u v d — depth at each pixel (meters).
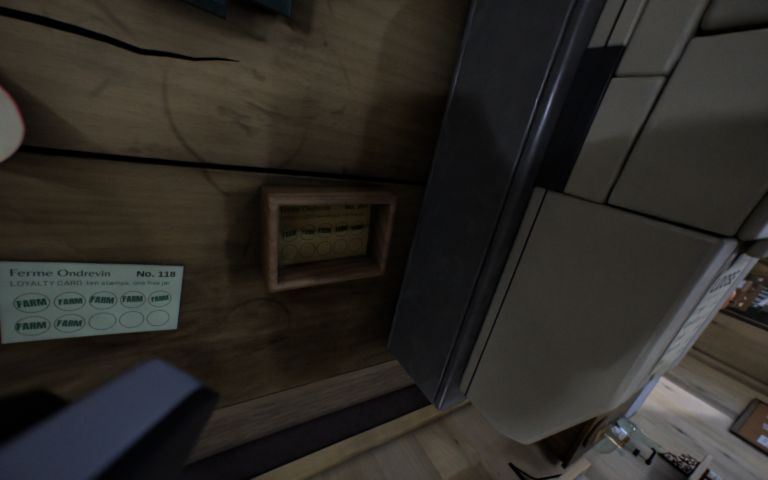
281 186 0.231
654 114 0.162
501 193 0.226
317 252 0.268
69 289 0.194
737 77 0.140
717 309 0.220
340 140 0.244
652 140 0.163
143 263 0.210
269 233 0.214
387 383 2.043
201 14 0.173
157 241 0.209
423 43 0.245
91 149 0.173
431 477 1.666
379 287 0.334
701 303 0.178
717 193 0.145
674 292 0.158
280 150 0.224
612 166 0.178
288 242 0.250
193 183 0.205
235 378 0.288
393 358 0.401
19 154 0.162
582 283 0.194
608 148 0.179
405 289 0.330
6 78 0.150
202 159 0.202
